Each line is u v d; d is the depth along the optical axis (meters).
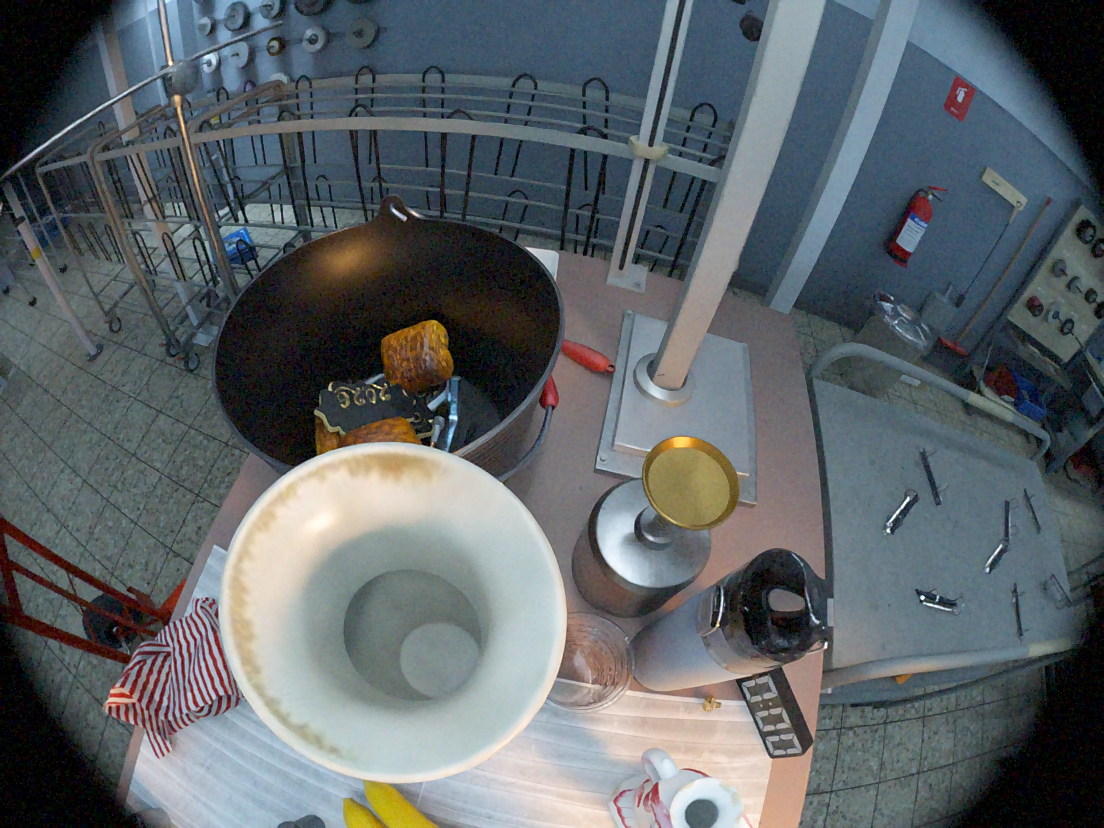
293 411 0.489
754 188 0.375
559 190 2.277
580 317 0.741
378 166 0.830
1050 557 0.531
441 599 0.356
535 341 0.470
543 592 0.186
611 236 2.426
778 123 0.317
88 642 0.511
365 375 0.607
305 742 0.128
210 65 1.723
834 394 0.747
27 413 1.355
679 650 0.300
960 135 1.270
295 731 0.130
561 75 1.772
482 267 0.510
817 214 0.842
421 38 1.692
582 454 0.584
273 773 0.291
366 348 0.584
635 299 0.786
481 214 2.493
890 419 0.727
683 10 0.421
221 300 1.808
